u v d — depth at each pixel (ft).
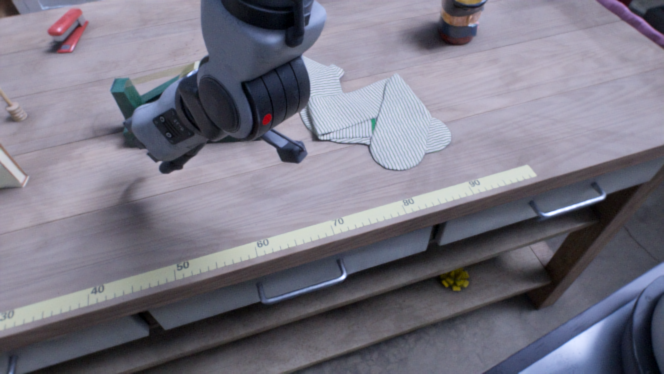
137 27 2.883
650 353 1.053
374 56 2.619
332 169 2.053
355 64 2.572
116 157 2.132
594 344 1.187
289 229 1.844
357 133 2.170
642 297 1.144
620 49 2.618
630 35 2.711
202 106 1.199
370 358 3.908
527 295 4.256
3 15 6.806
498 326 4.068
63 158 2.135
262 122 1.074
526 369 1.149
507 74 2.484
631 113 2.257
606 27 2.772
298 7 0.863
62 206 1.946
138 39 2.791
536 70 2.502
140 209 1.927
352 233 1.825
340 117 2.231
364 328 3.547
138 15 2.981
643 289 1.176
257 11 0.867
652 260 4.466
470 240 2.972
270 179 2.022
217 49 0.986
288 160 1.409
